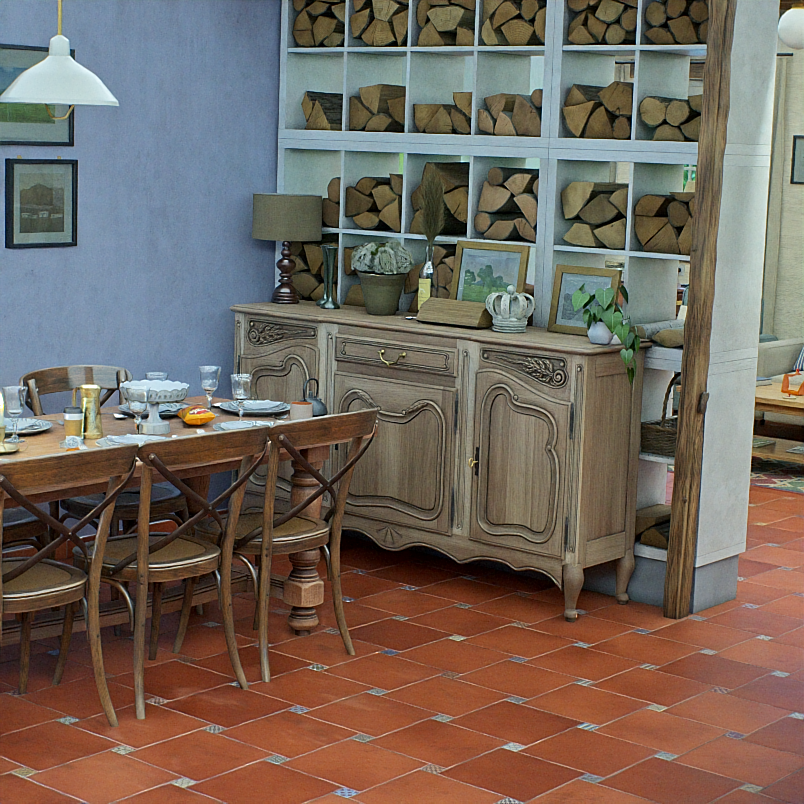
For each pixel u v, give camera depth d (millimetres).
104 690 5302
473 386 6840
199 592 6233
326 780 4933
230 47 7740
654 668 6100
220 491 8021
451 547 6982
